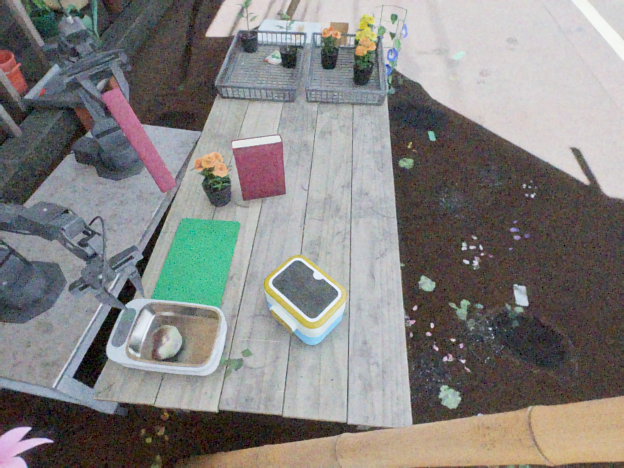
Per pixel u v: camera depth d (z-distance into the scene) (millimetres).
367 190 1248
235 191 1239
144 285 1019
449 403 1328
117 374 874
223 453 918
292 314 843
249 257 1080
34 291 1037
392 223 1162
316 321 829
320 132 1435
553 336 1485
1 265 981
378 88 1623
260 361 896
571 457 312
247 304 988
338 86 1624
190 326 907
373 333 942
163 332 823
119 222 1253
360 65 1574
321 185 1261
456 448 393
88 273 665
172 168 1416
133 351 848
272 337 933
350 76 1683
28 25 2093
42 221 684
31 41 2162
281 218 1170
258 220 1175
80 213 1275
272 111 1514
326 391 857
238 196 1226
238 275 1041
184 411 1258
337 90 1490
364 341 929
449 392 1351
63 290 1094
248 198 1208
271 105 1540
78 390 1026
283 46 1695
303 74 1688
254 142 1055
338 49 1828
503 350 1448
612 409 293
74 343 998
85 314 1049
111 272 670
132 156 1389
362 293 1011
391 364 895
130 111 731
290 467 655
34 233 713
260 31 1797
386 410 833
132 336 846
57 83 2204
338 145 1389
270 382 867
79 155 1415
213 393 851
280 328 948
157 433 1260
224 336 872
